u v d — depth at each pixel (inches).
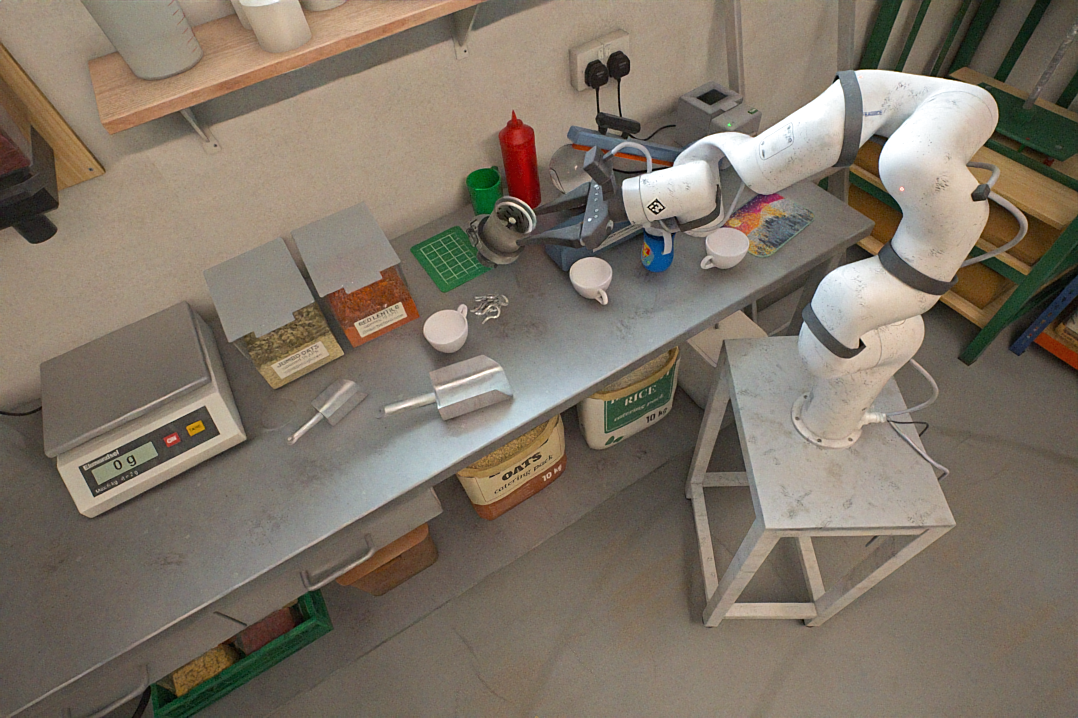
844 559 67.03
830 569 66.52
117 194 40.75
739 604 60.25
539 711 60.92
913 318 33.08
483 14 45.66
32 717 36.84
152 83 32.38
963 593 63.75
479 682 63.06
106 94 32.12
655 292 47.25
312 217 49.71
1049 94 78.95
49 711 37.36
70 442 38.64
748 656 62.10
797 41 66.52
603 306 46.89
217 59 33.41
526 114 54.00
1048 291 79.67
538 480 64.59
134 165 40.09
